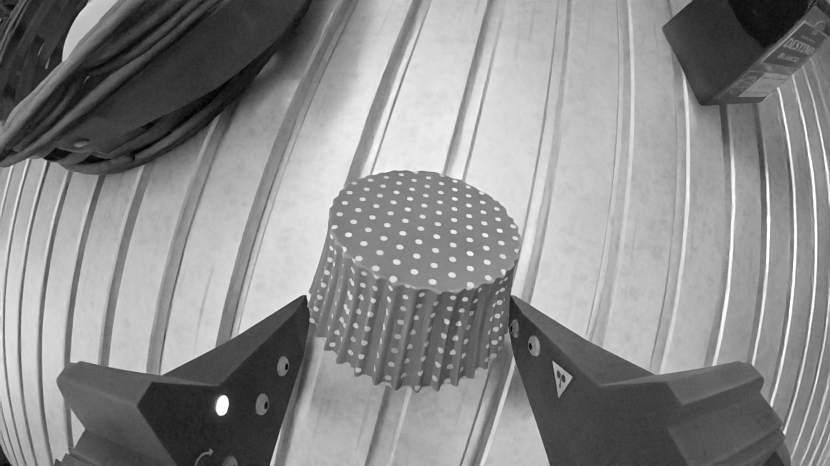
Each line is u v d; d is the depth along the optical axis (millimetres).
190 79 118
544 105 171
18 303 145
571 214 162
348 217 98
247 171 162
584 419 74
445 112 169
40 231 154
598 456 67
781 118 184
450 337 94
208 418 61
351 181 167
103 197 159
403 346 91
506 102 170
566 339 91
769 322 154
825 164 178
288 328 102
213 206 159
